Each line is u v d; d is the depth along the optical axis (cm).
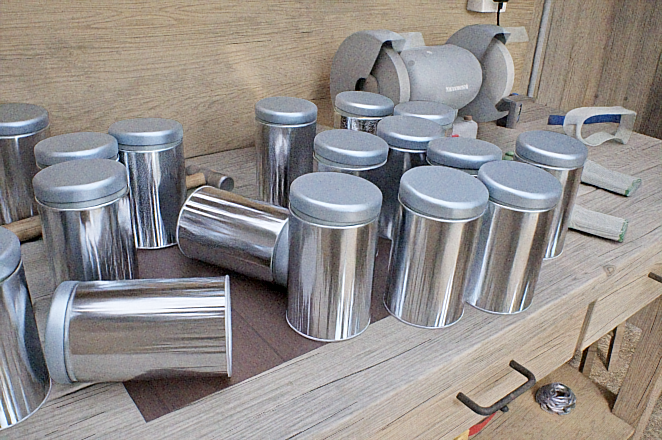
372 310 59.3
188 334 44.1
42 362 45.0
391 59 89.6
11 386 41.6
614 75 183.4
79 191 48.9
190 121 94.6
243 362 51.0
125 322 43.6
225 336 44.6
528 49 156.8
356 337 55.3
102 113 85.1
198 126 95.9
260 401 46.9
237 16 92.4
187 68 90.7
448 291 55.1
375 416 48.3
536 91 167.1
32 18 74.3
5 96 75.9
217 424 44.4
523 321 59.3
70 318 43.2
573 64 174.1
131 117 88.1
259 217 59.3
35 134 67.9
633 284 89.6
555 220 68.4
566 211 68.5
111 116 86.1
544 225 55.6
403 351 53.7
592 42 176.2
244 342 53.6
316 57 105.2
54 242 51.1
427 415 62.8
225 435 43.5
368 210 49.2
